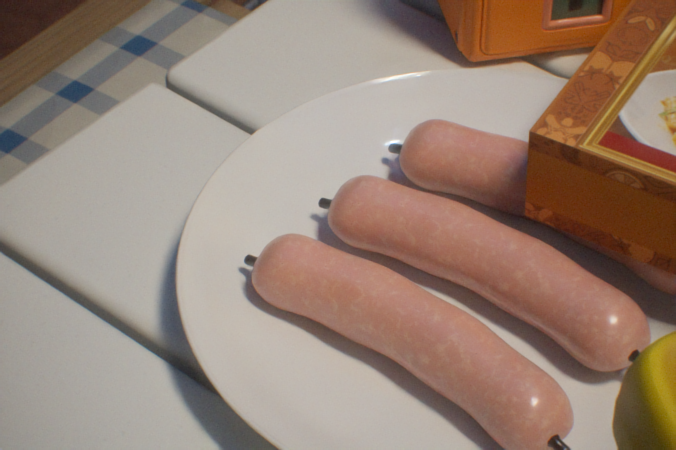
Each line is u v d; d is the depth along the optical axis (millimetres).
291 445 476
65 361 525
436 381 494
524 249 517
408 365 500
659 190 490
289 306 519
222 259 538
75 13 1115
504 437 477
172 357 534
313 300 513
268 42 645
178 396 514
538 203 523
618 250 517
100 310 549
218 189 555
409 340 497
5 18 1870
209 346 505
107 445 500
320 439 484
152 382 518
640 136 500
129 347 529
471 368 485
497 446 489
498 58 631
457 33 627
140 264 556
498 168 550
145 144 601
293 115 582
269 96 621
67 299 545
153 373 521
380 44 644
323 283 511
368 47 643
